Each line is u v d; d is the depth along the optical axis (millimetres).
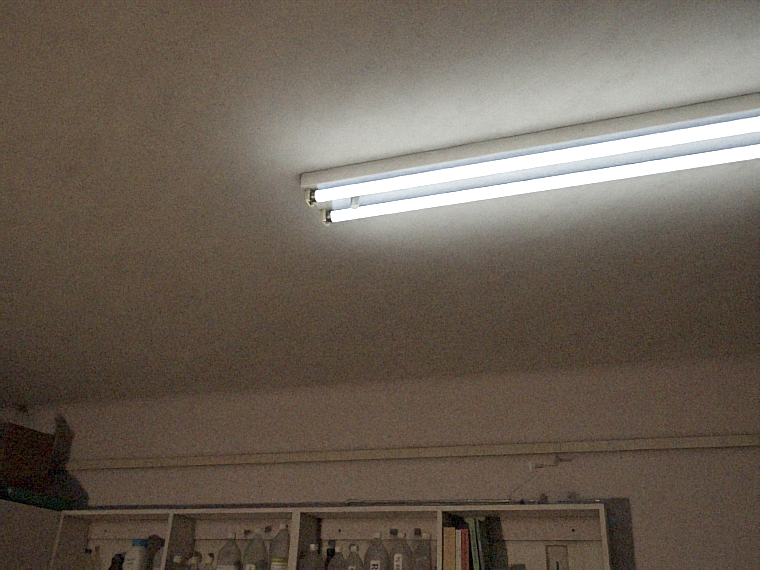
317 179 1700
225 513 2998
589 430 2822
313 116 1532
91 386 3409
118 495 3432
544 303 2347
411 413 3106
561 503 2741
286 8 1266
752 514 2512
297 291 2341
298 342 2764
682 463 2658
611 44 1312
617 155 1547
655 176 1679
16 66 1429
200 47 1361
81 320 2649
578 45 1317
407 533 2871
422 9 1256
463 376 3034
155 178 1773
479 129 1549
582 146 1511
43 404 3735
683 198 1758
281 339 2742
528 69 1378
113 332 2748
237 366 3054
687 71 1366
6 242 2113
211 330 2687
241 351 2883
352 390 3217
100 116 1562
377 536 2761
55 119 1577
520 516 2736
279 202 1851
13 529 3003
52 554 3180
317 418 3249
